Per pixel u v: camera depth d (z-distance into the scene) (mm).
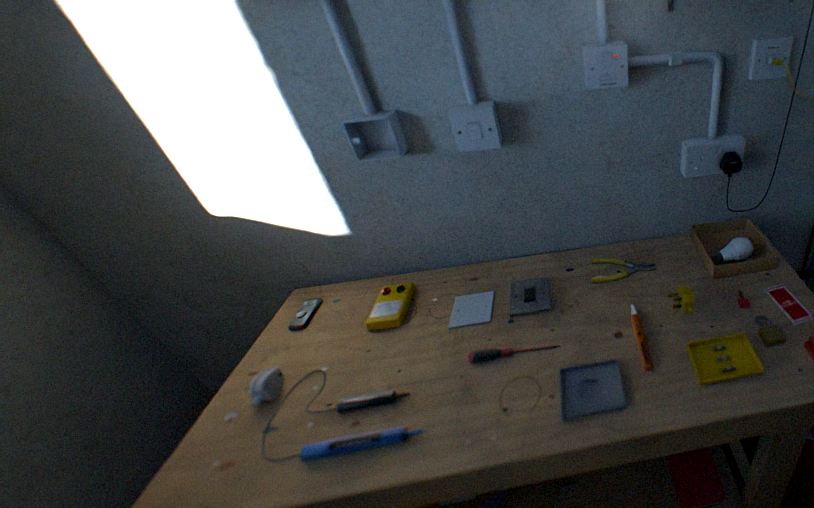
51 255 790
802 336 751
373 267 965
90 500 803
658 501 1041
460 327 810
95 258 838
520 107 821
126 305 908
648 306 834
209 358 1026
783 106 922
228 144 765
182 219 826
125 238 827
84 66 664
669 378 691
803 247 1179
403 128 804
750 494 971
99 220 799
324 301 893
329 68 726
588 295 869
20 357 730
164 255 860
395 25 707
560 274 932
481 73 774
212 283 915
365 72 739
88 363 827
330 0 658
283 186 825
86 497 798
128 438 881
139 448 900
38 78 662
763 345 739
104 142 727
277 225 867
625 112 865
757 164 995
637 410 645
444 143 834
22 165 725
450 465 588
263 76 715
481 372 719
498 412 653
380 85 755
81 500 790
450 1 685
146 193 787
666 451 686
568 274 930
